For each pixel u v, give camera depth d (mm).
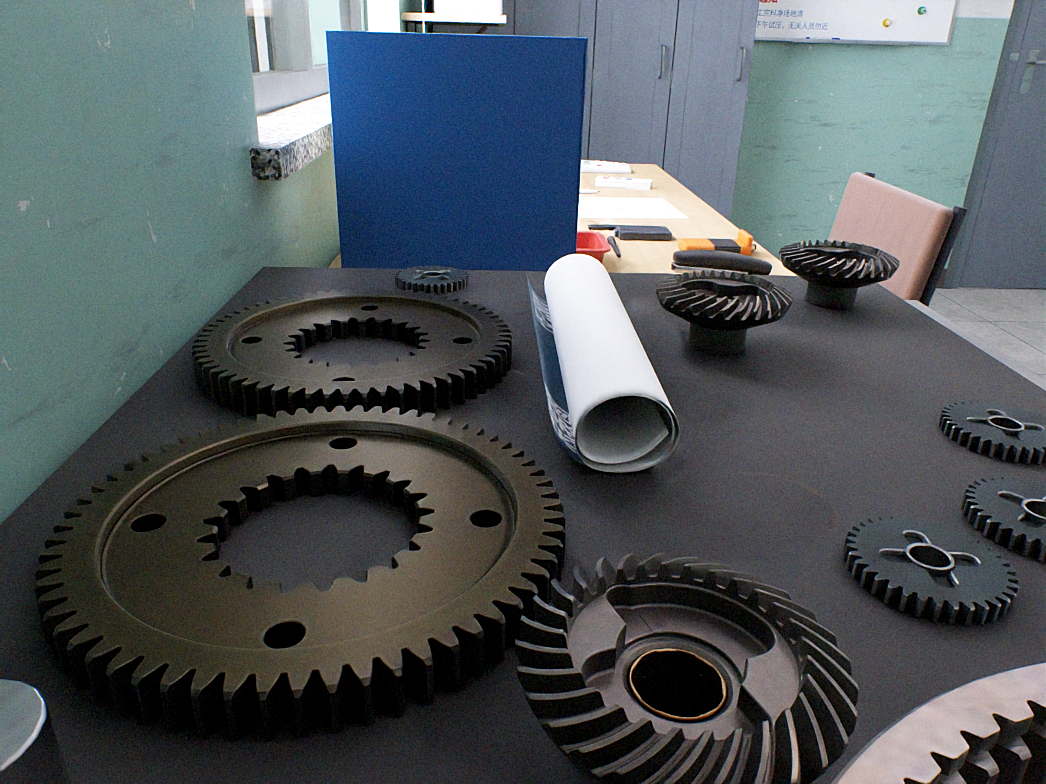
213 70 706
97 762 260
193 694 262
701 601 281
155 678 271
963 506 416
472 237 949
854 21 3372
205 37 686
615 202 1682
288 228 971
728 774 207
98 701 281
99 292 506
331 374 524
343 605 312
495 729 276
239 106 779
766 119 3536
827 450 475
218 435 427
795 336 661
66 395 468
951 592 338
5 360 409
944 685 301
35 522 385
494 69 874
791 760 210
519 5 2879
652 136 3080
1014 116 3566
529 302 728
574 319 549
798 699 226
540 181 925
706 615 281
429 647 283
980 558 362
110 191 519
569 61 873
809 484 437
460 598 308
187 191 649
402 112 889
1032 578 364
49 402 450
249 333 592
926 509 416
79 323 481
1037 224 3771
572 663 239
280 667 272
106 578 324
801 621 261
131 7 546
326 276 789
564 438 453
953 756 145
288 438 440
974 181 3671
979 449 474
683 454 465
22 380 424
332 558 364
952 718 154
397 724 277
